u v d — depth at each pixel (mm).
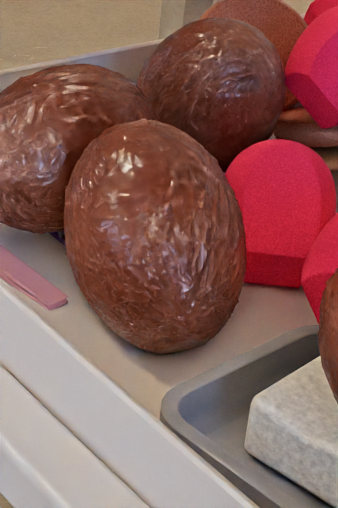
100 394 334
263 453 359
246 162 462
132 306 389
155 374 403
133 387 396
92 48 1859
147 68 493
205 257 387
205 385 375
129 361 408
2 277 443
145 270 384
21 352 365
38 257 459
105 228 388
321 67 494
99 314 402
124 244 386
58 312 429
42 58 1809
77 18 1966
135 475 331
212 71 471
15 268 442
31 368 362
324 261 408
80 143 427
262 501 335
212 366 410
